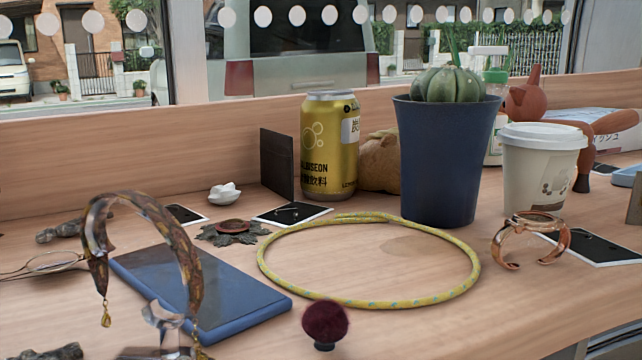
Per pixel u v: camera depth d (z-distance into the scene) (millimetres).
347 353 279
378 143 559
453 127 415
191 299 250
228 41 3740
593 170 619
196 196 599
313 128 526
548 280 346
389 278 365
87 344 301
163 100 5864
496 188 568
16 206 541
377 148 555
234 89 3728
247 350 286
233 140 616
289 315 321
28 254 446
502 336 286
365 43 4045
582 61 1060
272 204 553
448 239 424
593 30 1029
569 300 317
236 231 454
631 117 525
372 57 4054
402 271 375
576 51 1069
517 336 292
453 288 335
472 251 389
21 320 332
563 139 419
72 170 553
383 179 558
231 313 308
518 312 308
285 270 386
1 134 515
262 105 618
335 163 529
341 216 493
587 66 1052
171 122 580
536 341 302
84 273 400
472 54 620
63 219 538
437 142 425
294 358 277
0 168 524
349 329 302
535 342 302
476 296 332
